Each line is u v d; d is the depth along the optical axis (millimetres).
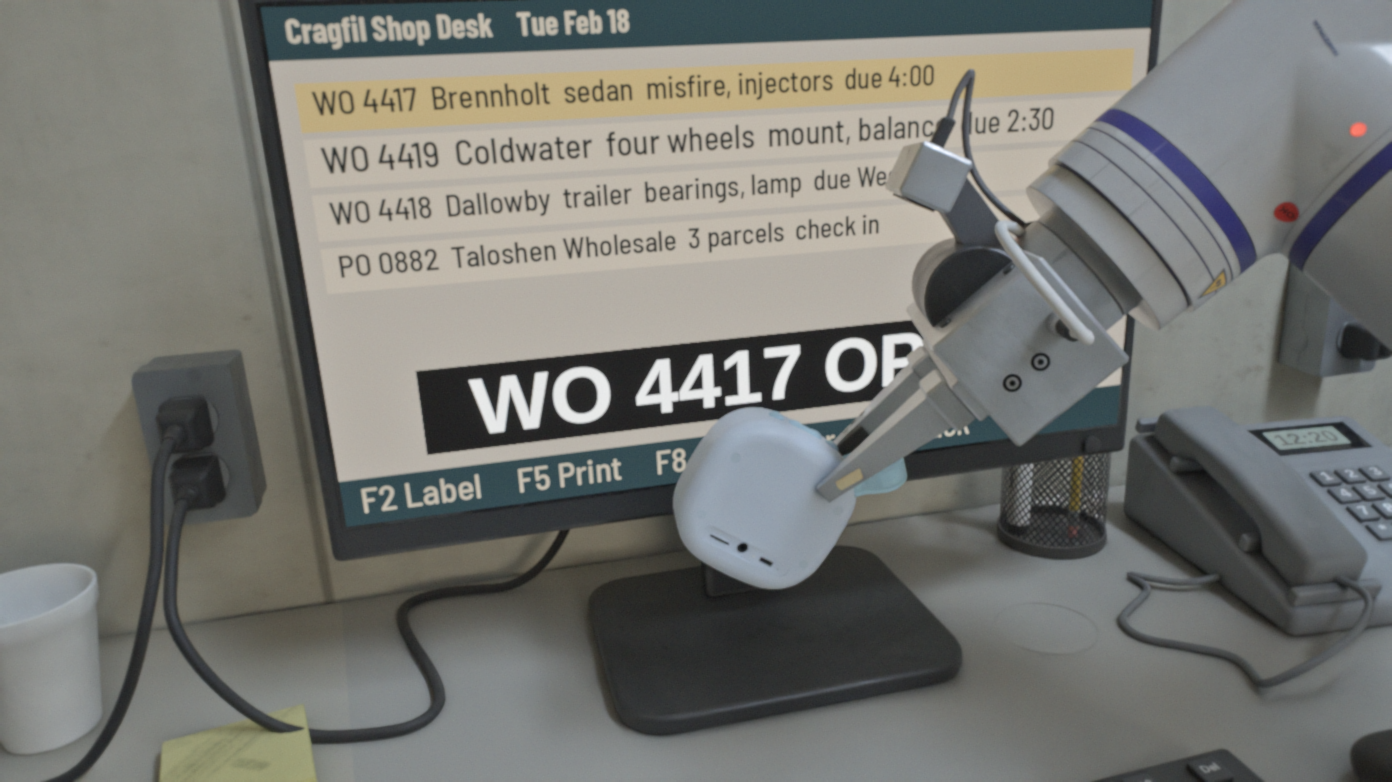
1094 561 738
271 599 728
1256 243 435
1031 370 434
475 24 503
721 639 633
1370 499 710
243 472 650
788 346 593
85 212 629
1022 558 748
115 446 672
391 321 534
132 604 705
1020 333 431
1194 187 422
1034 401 437
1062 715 562
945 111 575
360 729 569
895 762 530
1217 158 419
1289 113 411
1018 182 599
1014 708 571
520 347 555
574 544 773
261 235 657
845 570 715
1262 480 672
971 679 600
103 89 612
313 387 535
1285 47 412
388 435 551
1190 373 867
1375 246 396
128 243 640
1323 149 404
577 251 547
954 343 435
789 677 589
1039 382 435
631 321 566
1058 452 662
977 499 851
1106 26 584
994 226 470
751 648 621
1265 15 422
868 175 575
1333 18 406
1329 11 407
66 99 609
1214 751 497
